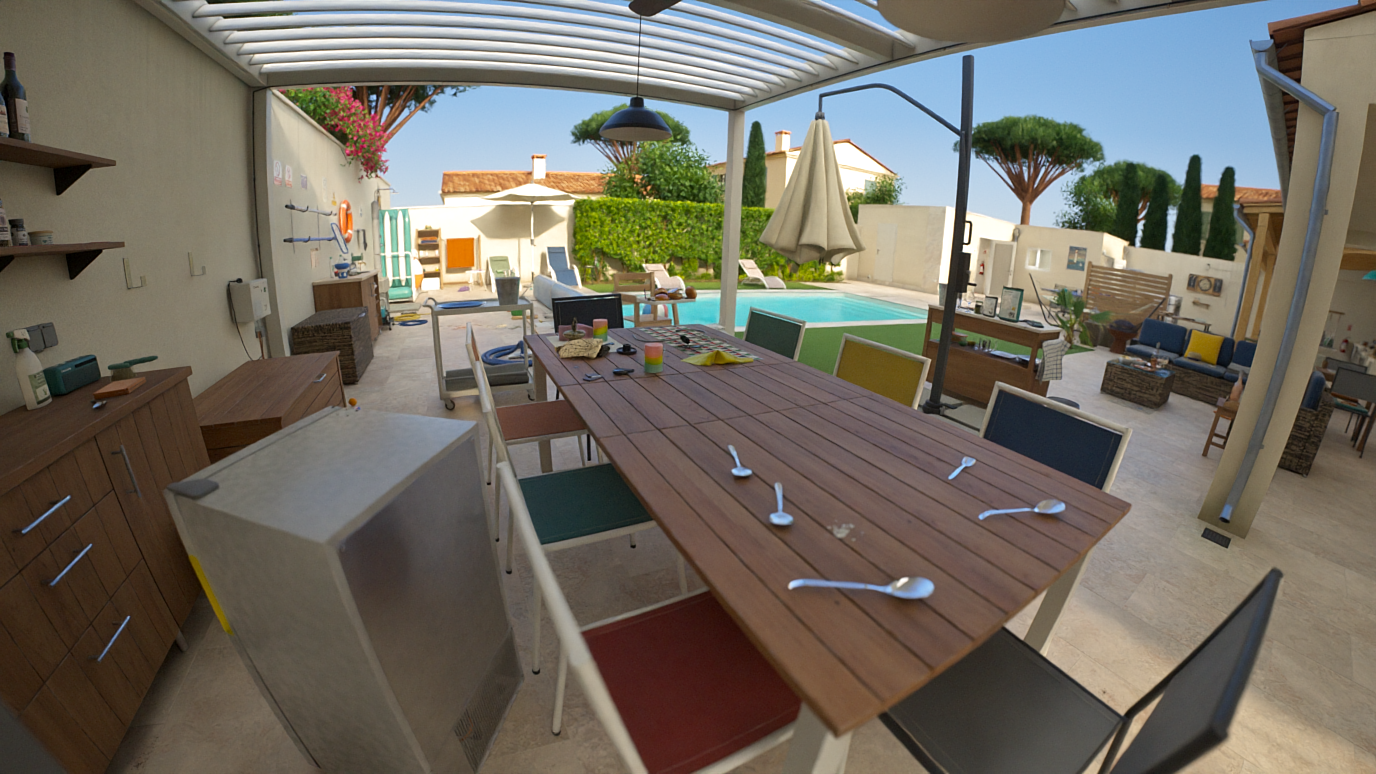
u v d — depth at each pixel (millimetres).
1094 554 1826
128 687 739
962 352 3848
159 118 1507
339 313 4096
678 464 1102
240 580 631
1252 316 10053
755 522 882
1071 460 1218
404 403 3453
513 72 3278
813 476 1062
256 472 710
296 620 634
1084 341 7470
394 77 2897
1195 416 3764
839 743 568
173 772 715
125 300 1387
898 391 1852
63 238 1014
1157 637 1288
